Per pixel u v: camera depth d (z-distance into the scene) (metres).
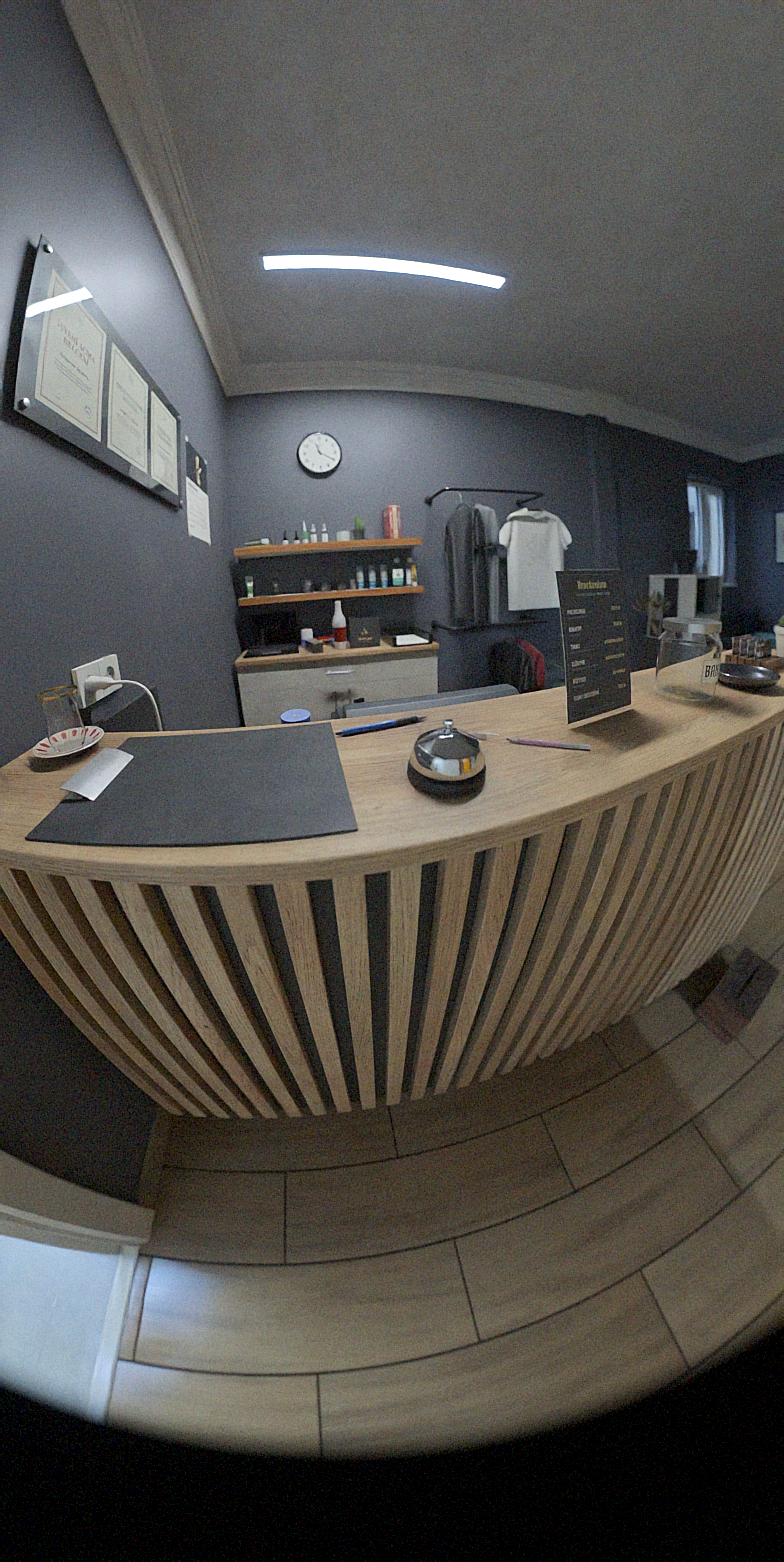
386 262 1.022
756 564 2.380
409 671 1.858
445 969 0.300
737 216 0.427
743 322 0.872
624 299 1.029
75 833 0.226
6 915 0.236
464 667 2.290
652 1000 0.482
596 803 0.241
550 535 2.025
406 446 2.027
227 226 0.804
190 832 0.243
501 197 0.684
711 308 0.883
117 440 0.659
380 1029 0.344
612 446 2.168
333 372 1.855
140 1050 0.296
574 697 0.374
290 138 0.511
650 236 0.664
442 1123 0.359
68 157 0.272
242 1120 0.377
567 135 0.414
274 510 2.009
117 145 0.376
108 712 0.631
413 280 1.141
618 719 0.369
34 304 0.330
